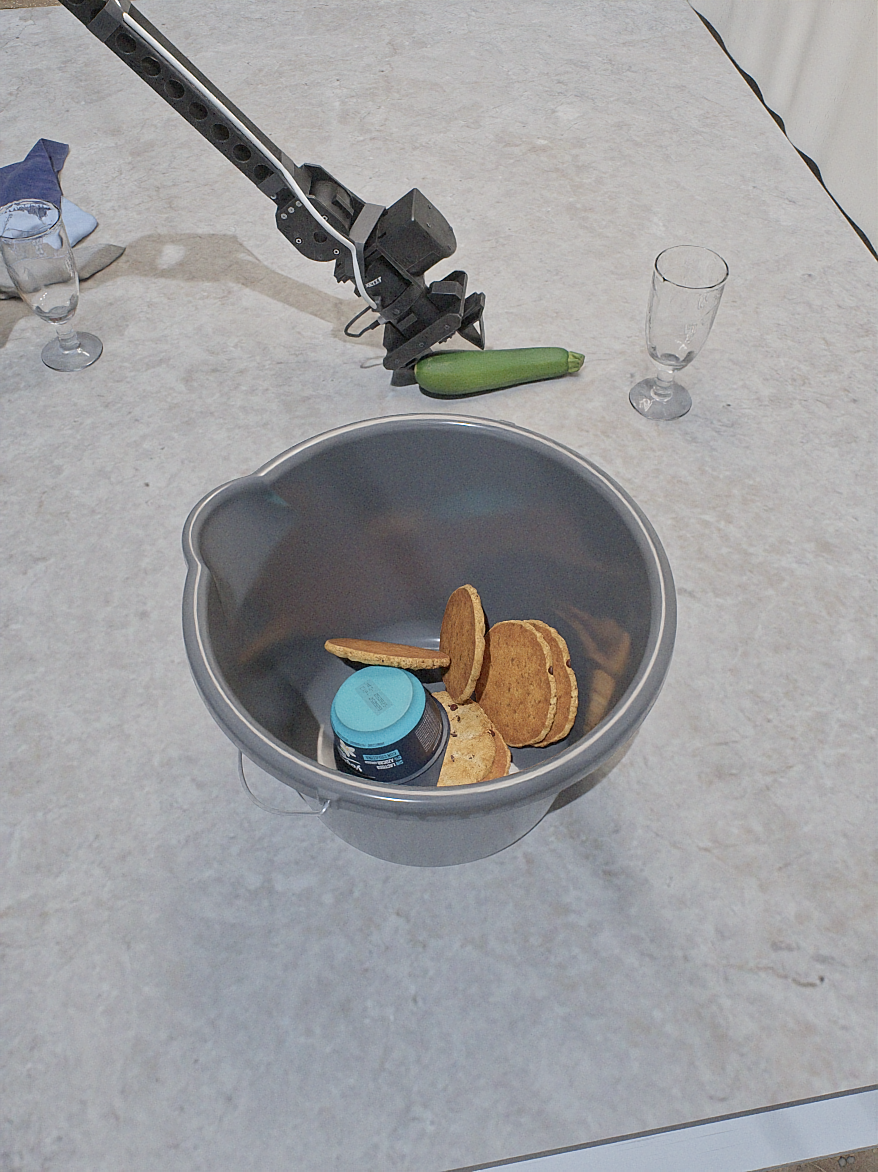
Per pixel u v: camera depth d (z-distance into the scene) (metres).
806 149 1.504
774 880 0.827
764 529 1.058
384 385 1.191
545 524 0.831
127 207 1.412
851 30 1.356
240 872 0.829
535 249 1.358
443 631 0.934
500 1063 0.742
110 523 1.057
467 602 0.873
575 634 0.854
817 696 0.935
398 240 1.037
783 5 1.518
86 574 1.016
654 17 1.783
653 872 0.831
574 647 0.860
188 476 1.099
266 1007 0.764
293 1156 0.704
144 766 0.886
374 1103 0.725
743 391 1.189
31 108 1.576
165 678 0.942
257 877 0.826
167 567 1.022
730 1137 1.263
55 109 1.575
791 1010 0.766
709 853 0.841
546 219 1.401
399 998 0.769
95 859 0.834
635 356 1.226
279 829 0.852
